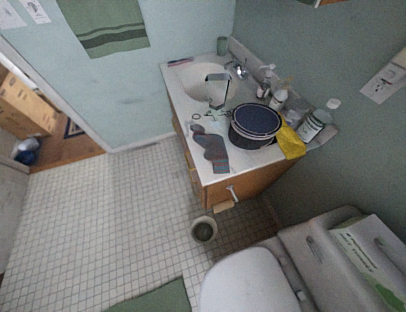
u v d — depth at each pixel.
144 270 1.101
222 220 1.256
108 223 1.287
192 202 1.348
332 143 0.611
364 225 0.460
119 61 0.986
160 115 1.459
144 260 1.133
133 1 0.728
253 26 0.842
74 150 1.731
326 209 0.731
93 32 0.771
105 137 1.466
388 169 0.468
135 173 1.533
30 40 0.785
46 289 1.070
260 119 0.589
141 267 1.111
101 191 1.446
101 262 1.140
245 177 0.724
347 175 0.591
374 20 0.407
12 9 0.685
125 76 1.072
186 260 1.121
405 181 0.440
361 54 0.451
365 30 0.429
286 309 0.659
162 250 1.162
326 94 0.578
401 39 0.373
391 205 0.487
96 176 1.536
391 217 0.496
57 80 0.964
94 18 0.730
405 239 0.478
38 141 1.828
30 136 1.786
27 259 1.174
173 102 0.831
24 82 1.760
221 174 0.585
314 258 0.602
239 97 0.827
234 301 0.680
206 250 1.148
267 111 0.621
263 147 0.635
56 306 1.019
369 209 0.551
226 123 0.728
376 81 0.434
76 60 0.912
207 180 0.575
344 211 0.560
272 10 0.697
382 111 0.443
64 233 1.262
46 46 0.821
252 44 0.893
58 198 1.429
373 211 0.541
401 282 0.387
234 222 1.243
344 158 0.583
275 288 0.697
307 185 0.802
